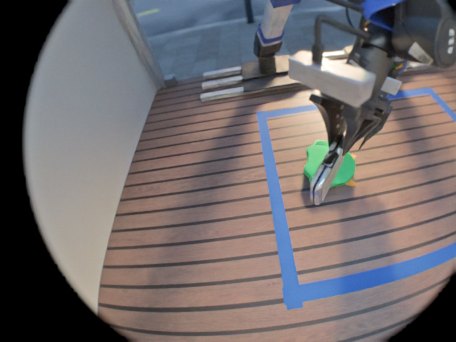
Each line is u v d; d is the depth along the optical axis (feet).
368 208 1.368
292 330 0.986
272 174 1.636
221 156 1.819
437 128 1.722
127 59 2.047
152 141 2.051
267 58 2.234
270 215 1.427
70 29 1.266
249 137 1.926
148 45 2.301
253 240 1.332
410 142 1.666
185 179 1.706
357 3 0.713
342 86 0.608
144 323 1.051
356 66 0.800
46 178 1.003
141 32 2.174
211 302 1.119
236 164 1.743
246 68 2.509
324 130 1.870
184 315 1.080
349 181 1.505
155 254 1.331
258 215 1.437
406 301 0.974
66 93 1.235
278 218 1.406
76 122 1.307
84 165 1.331
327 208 1.409
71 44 1.287
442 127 1.721
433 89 2.065
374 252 1.184
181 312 1.092
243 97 2.334
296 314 1.035
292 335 0.970
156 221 1.490
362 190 1.458
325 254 1.222
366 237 1.249
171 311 1.097
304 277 1.155
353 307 1.015
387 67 0.775
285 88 2.349
